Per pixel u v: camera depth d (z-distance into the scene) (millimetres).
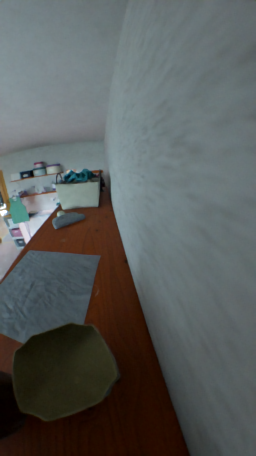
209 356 70
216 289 74
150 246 210
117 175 549
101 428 77
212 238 78
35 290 325
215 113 53
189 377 89
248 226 51
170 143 112
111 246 548
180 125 90
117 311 296
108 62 332
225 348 57
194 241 99
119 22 131
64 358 130
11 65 197
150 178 179
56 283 360
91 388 99
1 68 186
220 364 57
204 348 78
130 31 115
